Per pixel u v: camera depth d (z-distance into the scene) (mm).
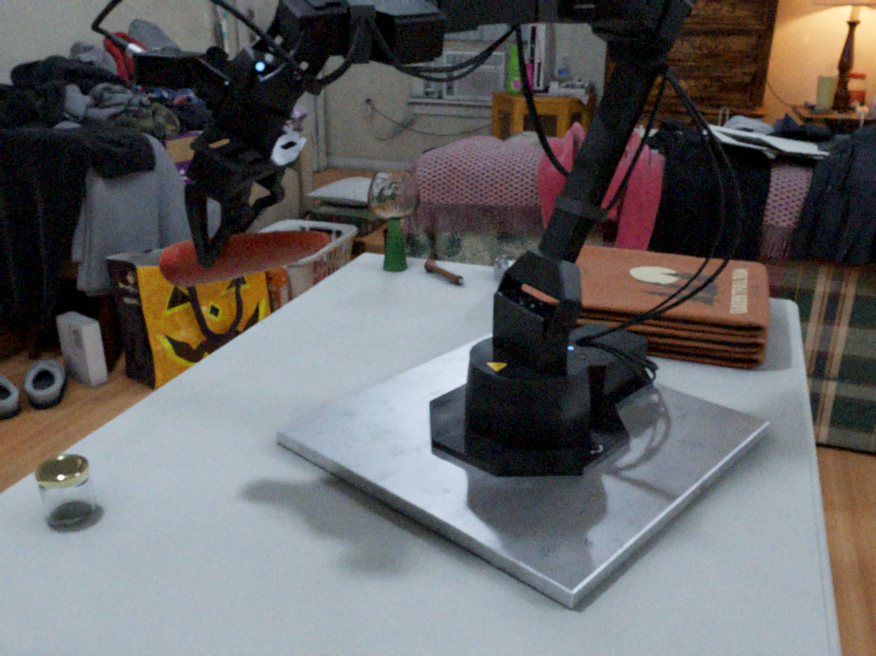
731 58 4420
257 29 593
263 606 646
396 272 1416
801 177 2141
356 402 930
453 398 920
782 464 842
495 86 5349
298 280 3124
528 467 787
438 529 728
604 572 670
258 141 655
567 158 2291
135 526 742
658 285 1186
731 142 2365
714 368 1057
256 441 883
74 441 2341
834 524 1983
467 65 700
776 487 803
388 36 627
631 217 2231
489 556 691
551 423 811
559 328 793
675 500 752
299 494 790
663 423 886
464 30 668
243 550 710
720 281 1199
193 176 611
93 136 2584
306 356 1089
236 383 1013
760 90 4447
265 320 1208
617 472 795
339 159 5941
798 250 2124
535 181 2339
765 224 2152
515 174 2356
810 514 761
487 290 1332
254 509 767
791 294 2220
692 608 645
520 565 668
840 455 2279
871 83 4645
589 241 2351
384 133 5762
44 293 2598
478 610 642
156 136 2949
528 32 5109
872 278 2136
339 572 684
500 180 2370
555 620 632
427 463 810
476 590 664
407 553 707
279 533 733
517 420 809
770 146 2141
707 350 1063
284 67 610
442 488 769
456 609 643
